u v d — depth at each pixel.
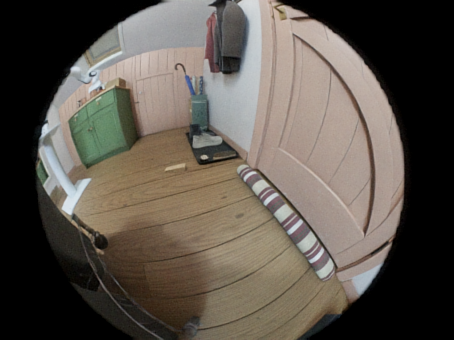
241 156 0.780
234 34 0.207
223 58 0.399
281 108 0.362
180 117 1.309
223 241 0.344
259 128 0.516
